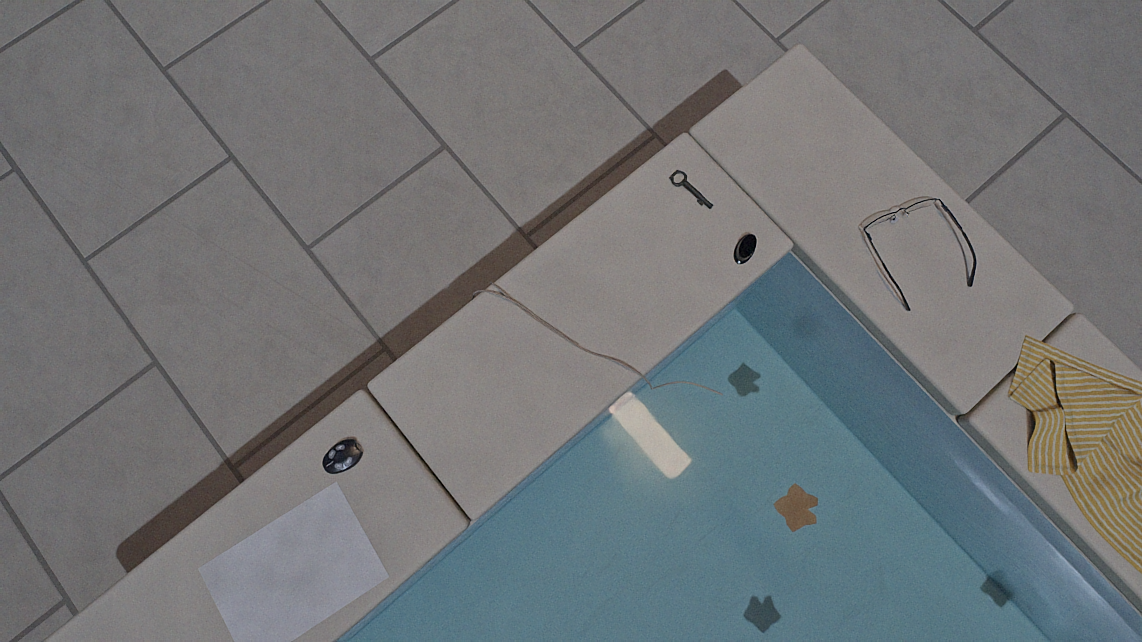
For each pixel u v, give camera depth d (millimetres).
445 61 1642
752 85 1053
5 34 1647
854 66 1651
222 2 1673
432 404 936
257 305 1499
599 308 969
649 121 1611
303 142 1590
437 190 1565
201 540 891
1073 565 974
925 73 1649
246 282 1511
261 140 1589
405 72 1634
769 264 989
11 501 1400
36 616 1350
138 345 1476
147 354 1473
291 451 919
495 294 965
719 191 1012
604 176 1580
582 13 1677
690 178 1017
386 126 1602
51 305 1494
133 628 866
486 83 1629
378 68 1638
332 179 1570
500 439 926
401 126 1602
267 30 1656
